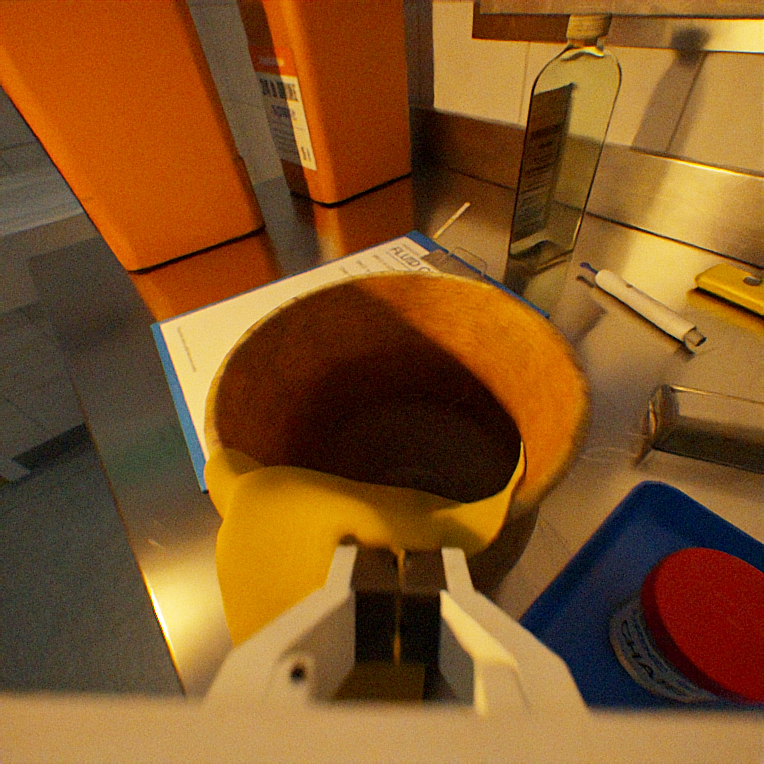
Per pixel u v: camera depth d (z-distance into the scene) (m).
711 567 0.151
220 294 0.435
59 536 1.210
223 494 0.113
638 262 0.423
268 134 1.091
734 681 0.128
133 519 0.256
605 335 0.347
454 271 0.424
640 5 0.359
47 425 1.318
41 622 1.046
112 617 1.042
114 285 0.463
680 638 0.136
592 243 0.456
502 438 0.220
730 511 0.234
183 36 0.382
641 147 0.438
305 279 0.436
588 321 0.362
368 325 0.196
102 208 0.422
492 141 0.557
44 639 1.017
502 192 0.572
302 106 0.486
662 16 0.353
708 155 0.398
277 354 0.171
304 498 0.105
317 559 0.094
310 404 0.203
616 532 0.223
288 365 0.177
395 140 0.590
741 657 0.132
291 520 0.099
